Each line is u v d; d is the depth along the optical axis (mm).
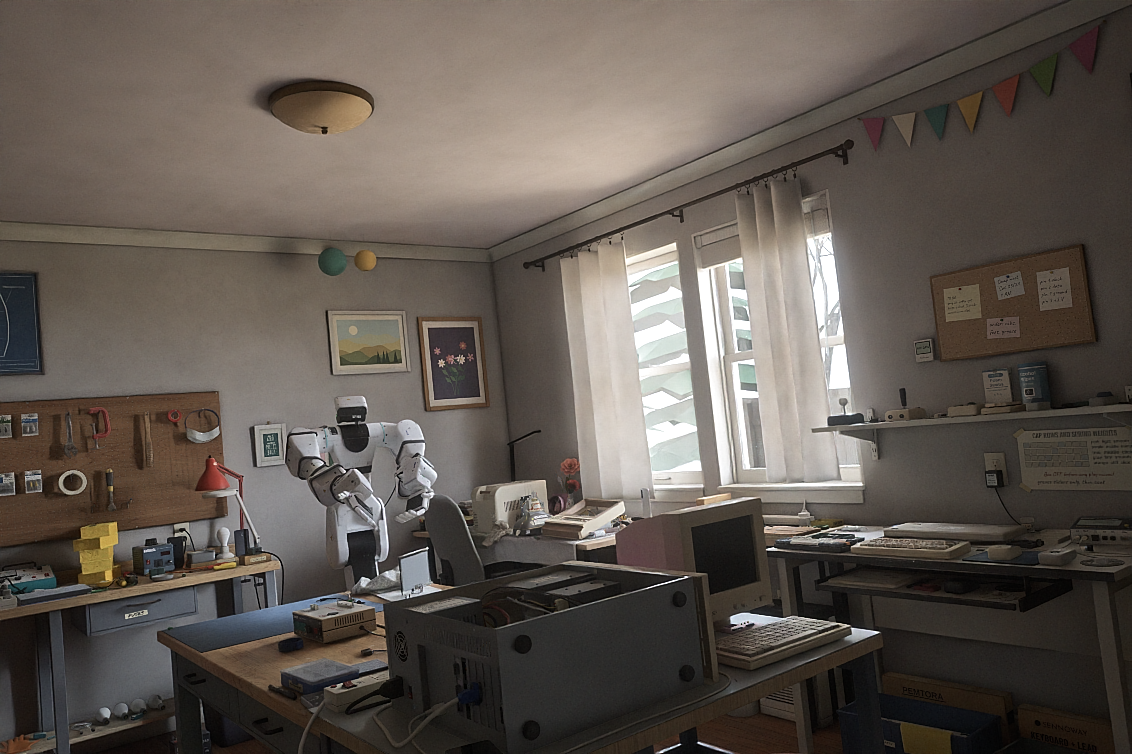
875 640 1604
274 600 3853
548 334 5048
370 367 4894
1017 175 2899
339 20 2360
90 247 4091
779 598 3732
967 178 3035
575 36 2603
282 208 4087
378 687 1509
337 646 2138
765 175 3636
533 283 5145
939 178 3117
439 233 4895
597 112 3254
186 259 4353
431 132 3285
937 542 2653
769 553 3033
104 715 3749
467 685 1306
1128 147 2635
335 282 4831
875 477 3376
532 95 3025
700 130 3582
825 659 1509
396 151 3457
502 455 5382
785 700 3374
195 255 4383
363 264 4699
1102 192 2697
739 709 3477
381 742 1295
